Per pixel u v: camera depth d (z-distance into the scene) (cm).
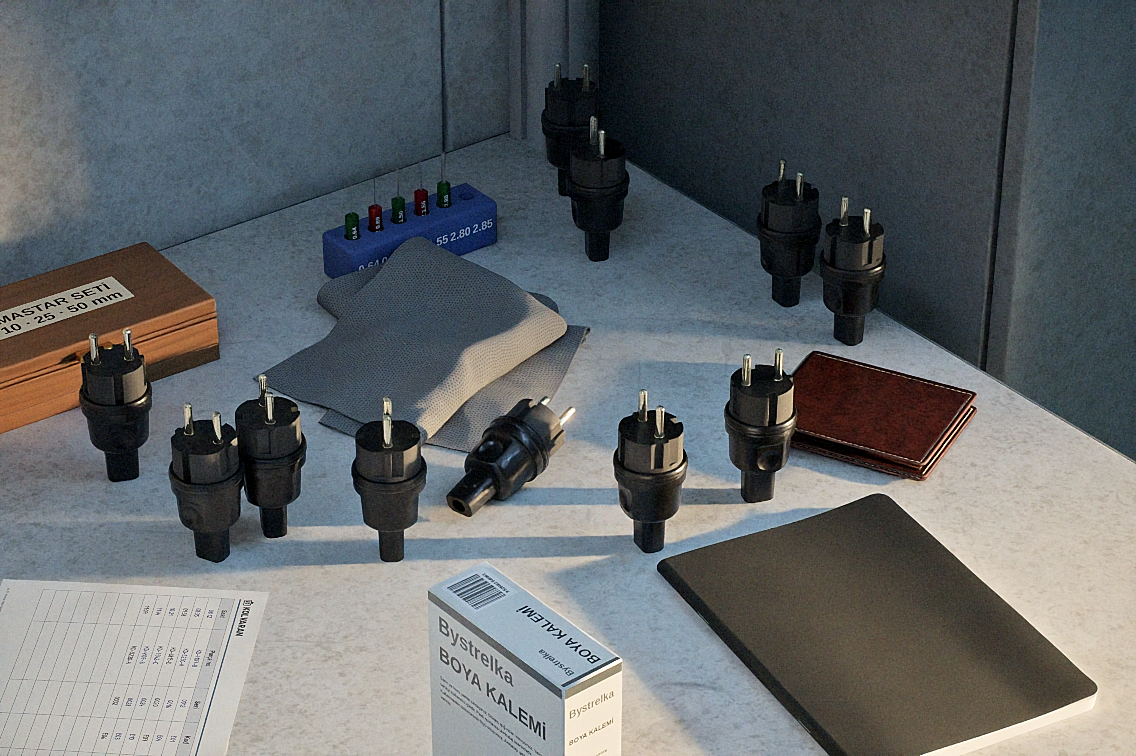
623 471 161.3
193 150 193.7
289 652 156.9
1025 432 175.5
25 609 159.9
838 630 157.3
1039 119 177.5
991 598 159.6
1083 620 159.5
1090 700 152.5
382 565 163.8
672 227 197.0
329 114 199.5
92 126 187.9
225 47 191.8
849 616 158.5
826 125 192.5
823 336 184.9
